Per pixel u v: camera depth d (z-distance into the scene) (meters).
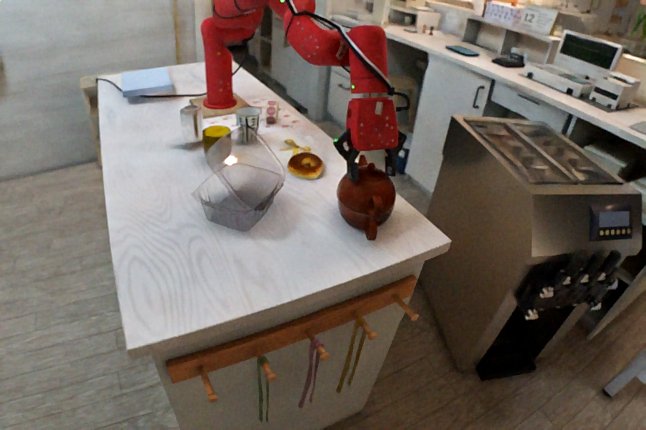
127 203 0.870
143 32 2.325
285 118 1.298
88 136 2.537
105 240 1.959
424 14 2.454
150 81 1.419
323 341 0.833
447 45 2.039
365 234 0.811
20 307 1.544
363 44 0.684
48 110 2.313
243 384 0.797
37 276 1.708
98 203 2.228
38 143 2.394
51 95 2.272
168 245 0.759
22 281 1.672
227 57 1.241
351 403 1.170
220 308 0.636
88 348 1.414
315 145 1.141
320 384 0.968
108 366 1.358
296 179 0.980
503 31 2.123
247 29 1.202
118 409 1.219
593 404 1.232
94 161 2.646
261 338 0.693
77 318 1.530
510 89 1.635
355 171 0.750
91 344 1.431
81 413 1.189
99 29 2.192
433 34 2.408
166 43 2.432
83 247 1.903
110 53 2.305
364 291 0.786
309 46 0.715
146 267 0.705
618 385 1.204
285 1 0.716
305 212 0.867
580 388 1.293
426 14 2.461
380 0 2.400
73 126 2.449
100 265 1.805
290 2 0.717
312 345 0.707
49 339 1.427
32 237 1.939
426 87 2.152
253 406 0.881
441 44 2.127
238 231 0.805
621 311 1.592
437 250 0.791
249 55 4.954
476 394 1.303
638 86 1.388
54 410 1.184
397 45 2.618
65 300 1.605
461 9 2.362
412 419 1.233
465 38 2.278
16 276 1.695
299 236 0.799
